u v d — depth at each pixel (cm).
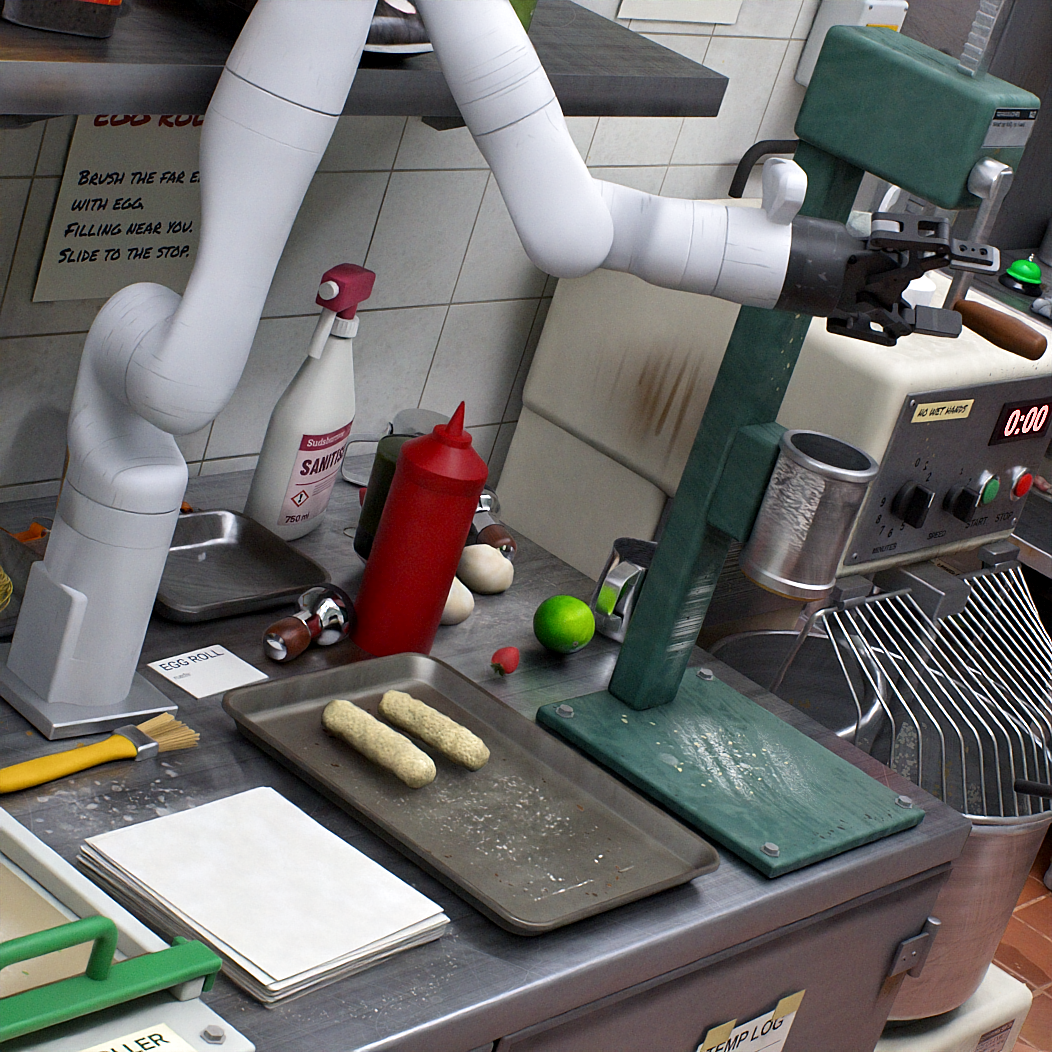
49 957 183.2
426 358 289.6
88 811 206.2
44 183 237.4
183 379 205.8
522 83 204.5
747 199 309.9
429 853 210.6
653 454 286.1
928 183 220.8
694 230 208.6
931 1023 296.5
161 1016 181.1
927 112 220.2
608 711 245.6
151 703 221.3
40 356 246.9
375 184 270.2
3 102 192.7
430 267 282.9
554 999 205.5
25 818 202.7
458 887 209.9
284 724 227.8
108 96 199.9
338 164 264.7
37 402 249.3
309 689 232.0
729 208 210.8
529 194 205.9
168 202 249.0
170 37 210.2
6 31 198.0
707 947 221.2
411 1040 192.6
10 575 236.8
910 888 247.7
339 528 268.5
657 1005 219.7
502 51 203.7
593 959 208.7
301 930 196.4
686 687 255.3
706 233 208.7
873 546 278.2
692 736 246.1
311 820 210.9
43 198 238.1
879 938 247.4
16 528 246.9
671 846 226.9
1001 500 295.7
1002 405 285.0
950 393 275.0
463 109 206.3
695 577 243.4
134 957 182.7
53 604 214.9
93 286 246.9
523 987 202.2
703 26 298.6
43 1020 172.0
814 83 226.6
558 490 295.3
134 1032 178.5
